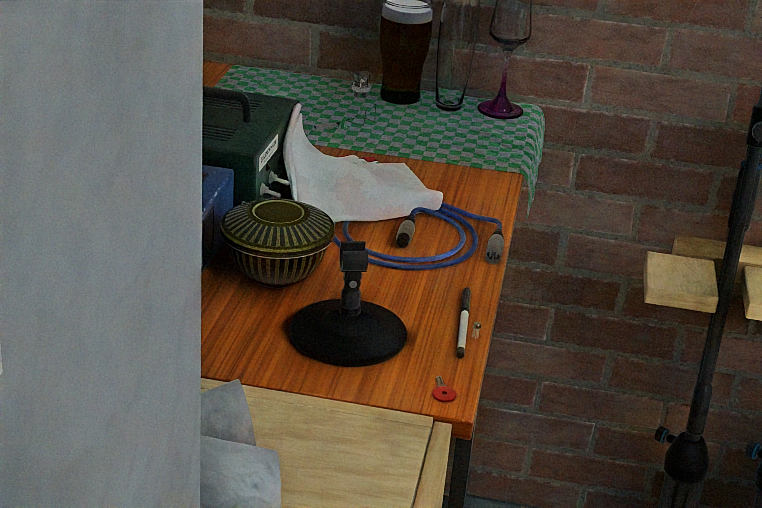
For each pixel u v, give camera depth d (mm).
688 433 2047
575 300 2158
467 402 1239
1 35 331
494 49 1982
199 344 579
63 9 368
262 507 1011
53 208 383
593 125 2007
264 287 1411
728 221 1957
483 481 2369
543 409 2269
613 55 1949
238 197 1524
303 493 1097
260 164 1517
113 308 452
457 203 1644
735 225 1914
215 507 1011
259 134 1551
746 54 1909
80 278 415
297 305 1381
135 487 512
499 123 1903
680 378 2189
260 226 1362
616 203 2062
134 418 497
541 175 2062
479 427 2315
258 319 1349
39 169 368
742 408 2195
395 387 1253
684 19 1902
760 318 1896
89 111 400
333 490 1103
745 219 1910
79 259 411
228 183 1468
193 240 542
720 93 1945
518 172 1743
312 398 1226
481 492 2382
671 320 2139
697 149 1992
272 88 1964
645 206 2054
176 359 544
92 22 392
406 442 1174
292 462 1134
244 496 1010
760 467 2108
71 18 375
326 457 1145
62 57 373
